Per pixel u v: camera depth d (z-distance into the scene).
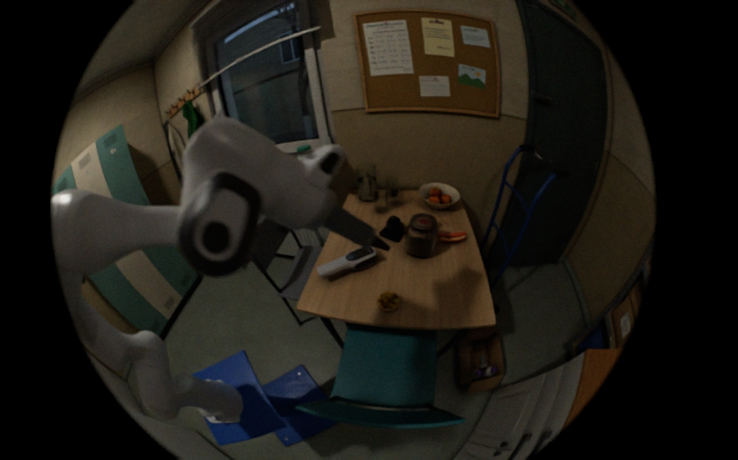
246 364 0.456
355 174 1.143
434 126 0.867
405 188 1.119
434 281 0.587
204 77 0.895
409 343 0.648
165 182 1.397
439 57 0.642
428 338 0.648
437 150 0.937
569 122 0.519
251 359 0.935
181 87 0.942
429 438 0.417
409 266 0.659
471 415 0.463
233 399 0.303
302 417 0.609
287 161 0.212
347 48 0.721
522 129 0.704
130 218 0.129
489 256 1.242
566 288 0.840
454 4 0.430
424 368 0.541
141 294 0.768
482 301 0.478
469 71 0.635
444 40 0.578
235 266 0.167
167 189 1.434
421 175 1.045
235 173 0.169
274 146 0.205
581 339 0.356
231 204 0.156
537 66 0.450
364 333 0.719
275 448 0.376
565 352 0.427
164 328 0.936
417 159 0.997
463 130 0.833
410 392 0.467
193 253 0.134
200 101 1.015
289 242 1.484
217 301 1.347
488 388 0.529
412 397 0.447
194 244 0.133
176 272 1.218
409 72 0.728
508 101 0.654
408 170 1.048
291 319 1.229
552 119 0.579
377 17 0.580
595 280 0.516
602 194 0.533
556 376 0.176
